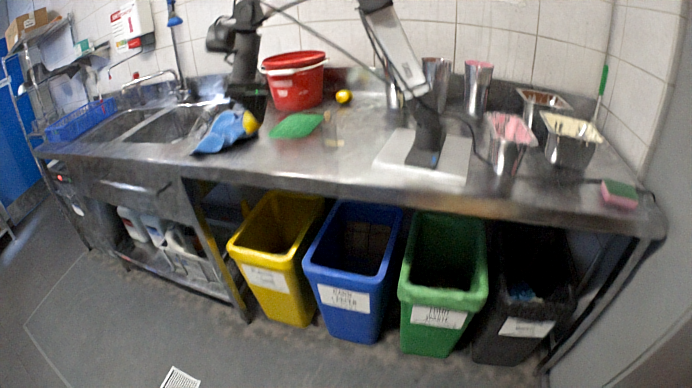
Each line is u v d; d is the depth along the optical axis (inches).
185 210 36.74
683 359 17.66
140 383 39.60
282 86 38.11
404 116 37.50
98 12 46.23
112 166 34.94
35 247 66.60
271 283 44.34
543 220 22.68
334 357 47.54
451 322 38.06
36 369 34.19
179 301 56.01
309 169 27.72
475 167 27.19
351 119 37.11
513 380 41.03
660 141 22.05
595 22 29.47
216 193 70.13
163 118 47.80
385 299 48.21
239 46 22.05
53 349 39.85
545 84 37.69
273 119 38.67
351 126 35.31
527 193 23.68
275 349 48.61
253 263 41.60
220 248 57.75
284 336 50.84
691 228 16.45
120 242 61.81
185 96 54.75
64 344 41.81
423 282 55.75
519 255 46.32
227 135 32.29
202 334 50.08
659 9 17.40
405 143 29.74
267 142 32.94
